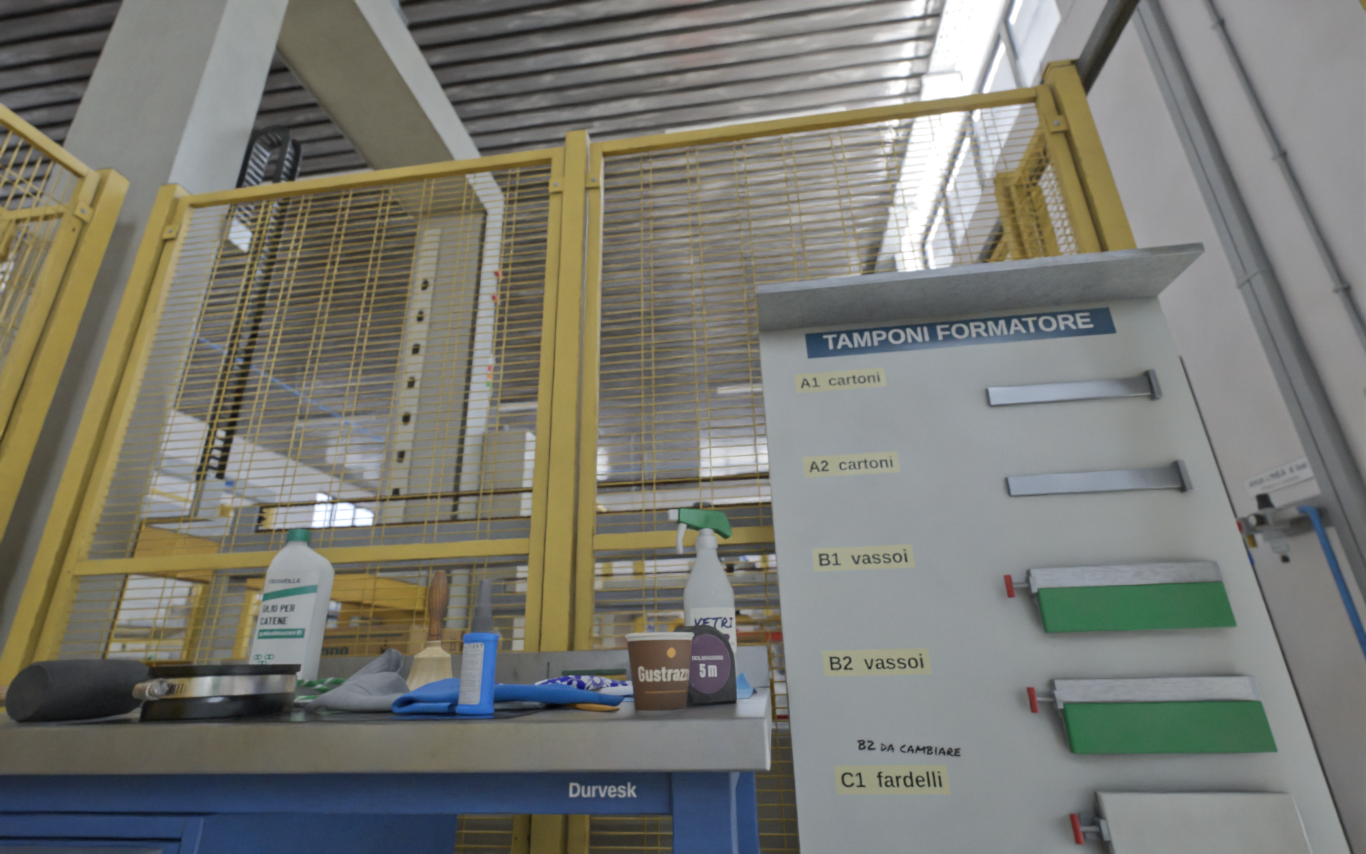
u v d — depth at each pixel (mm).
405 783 513
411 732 483
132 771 503
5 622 1364
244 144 2075
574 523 1194
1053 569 917
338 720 502
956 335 1082
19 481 1353
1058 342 1053
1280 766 813
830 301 1049
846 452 1038
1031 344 1059
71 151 1890
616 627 4104
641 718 466
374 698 596
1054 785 840
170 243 1604
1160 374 1011
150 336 1516
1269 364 2116
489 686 531
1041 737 861
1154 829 785
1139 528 936
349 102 3206
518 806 495
